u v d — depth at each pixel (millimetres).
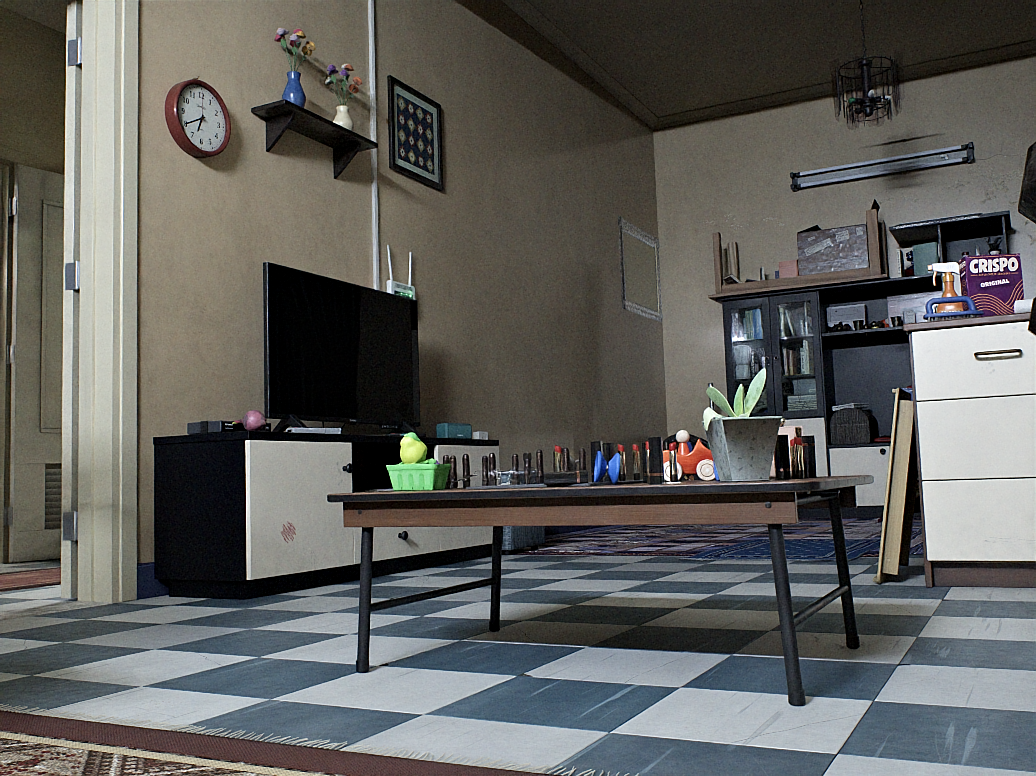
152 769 1219
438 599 2892
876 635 2023
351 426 4209
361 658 1809
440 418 4843
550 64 6315
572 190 6481
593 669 1773
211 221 3566
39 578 4005
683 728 1343
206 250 3534
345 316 3892
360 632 1813
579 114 6680
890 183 7133
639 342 7386
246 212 3731
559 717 1428
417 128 4832
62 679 1839
